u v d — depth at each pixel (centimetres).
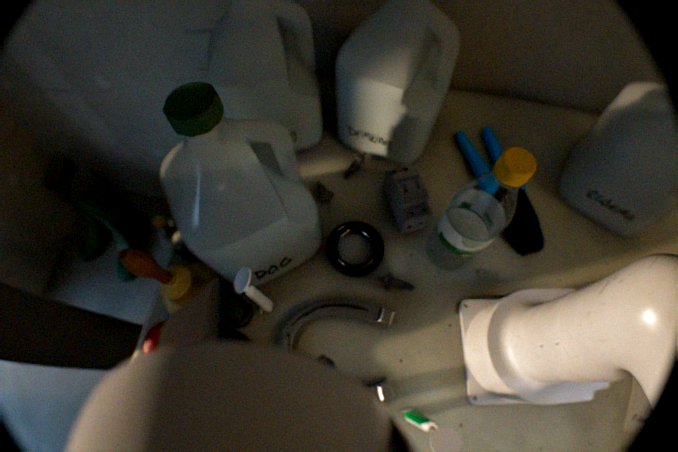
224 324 6.4
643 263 18.0
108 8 55.9
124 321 69.1
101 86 77.8
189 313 7.2
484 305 42.0
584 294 23.1
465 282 43.9
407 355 40.7
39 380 110.4
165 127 90.3
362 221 48.4
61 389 109.0
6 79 78.8
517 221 45.4
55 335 50.8
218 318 6.3
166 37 61.2
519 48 49.5
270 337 42.5
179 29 59.0
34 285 120.3
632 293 17.6
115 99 82.0
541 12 43.1
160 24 58.4
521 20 45.2
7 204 104.3
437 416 37.7
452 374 39.5
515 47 49.6
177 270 40.8
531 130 53.5
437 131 54.2
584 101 55.0
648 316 16.3
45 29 61.3
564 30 44.5
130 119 89.4
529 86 55.6
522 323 31.4
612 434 34.5
